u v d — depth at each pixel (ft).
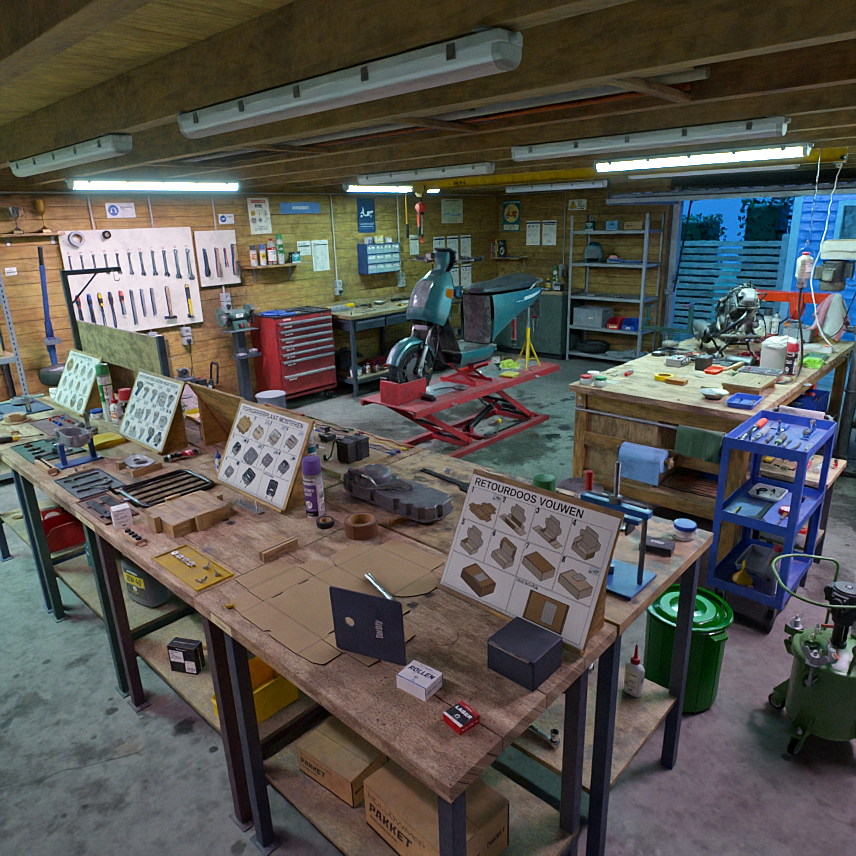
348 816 5.671
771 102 8.031
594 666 7.313
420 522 6.582
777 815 6.509
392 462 8.441
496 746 3.862
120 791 7.033
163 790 7.032
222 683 6.055
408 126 8.709
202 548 6.314
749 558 10.341
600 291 27.062
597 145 9.703
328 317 21.431
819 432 9.424
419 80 4.455
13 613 10.395
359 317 21.799
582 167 16.146
